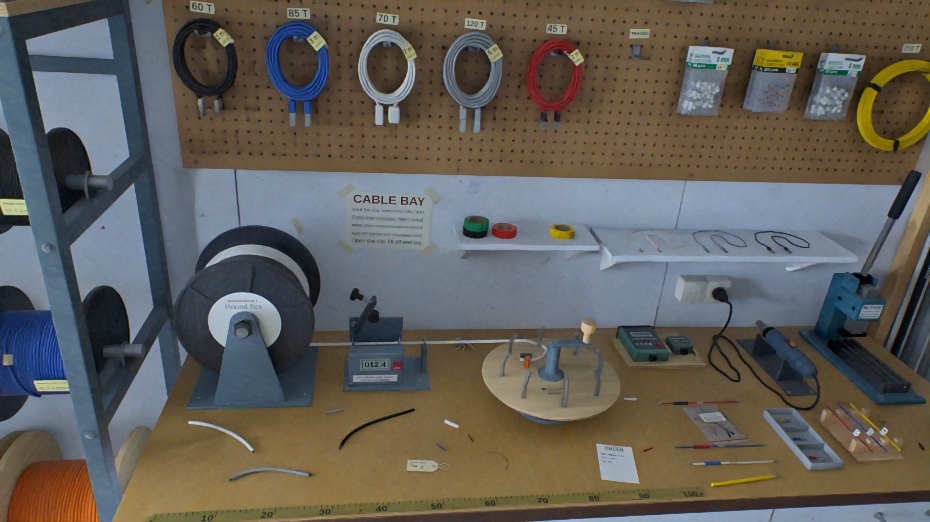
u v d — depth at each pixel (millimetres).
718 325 1886
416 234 1637
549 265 1727
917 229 1778
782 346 1650
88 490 1459
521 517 1217
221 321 1344
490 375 1457
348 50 1406
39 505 1432
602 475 1300
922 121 1628
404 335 1723
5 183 1085
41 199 992
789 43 1526
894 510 1381
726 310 1866
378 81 1442
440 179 1584
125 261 1571
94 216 1166
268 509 1166
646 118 1560
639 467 1330
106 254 1558
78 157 1206
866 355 1720
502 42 1440
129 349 1342
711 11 1471
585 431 1420
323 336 1692
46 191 988
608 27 1456
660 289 1806
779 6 1486
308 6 1358
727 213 1729
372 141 1498
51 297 1061
